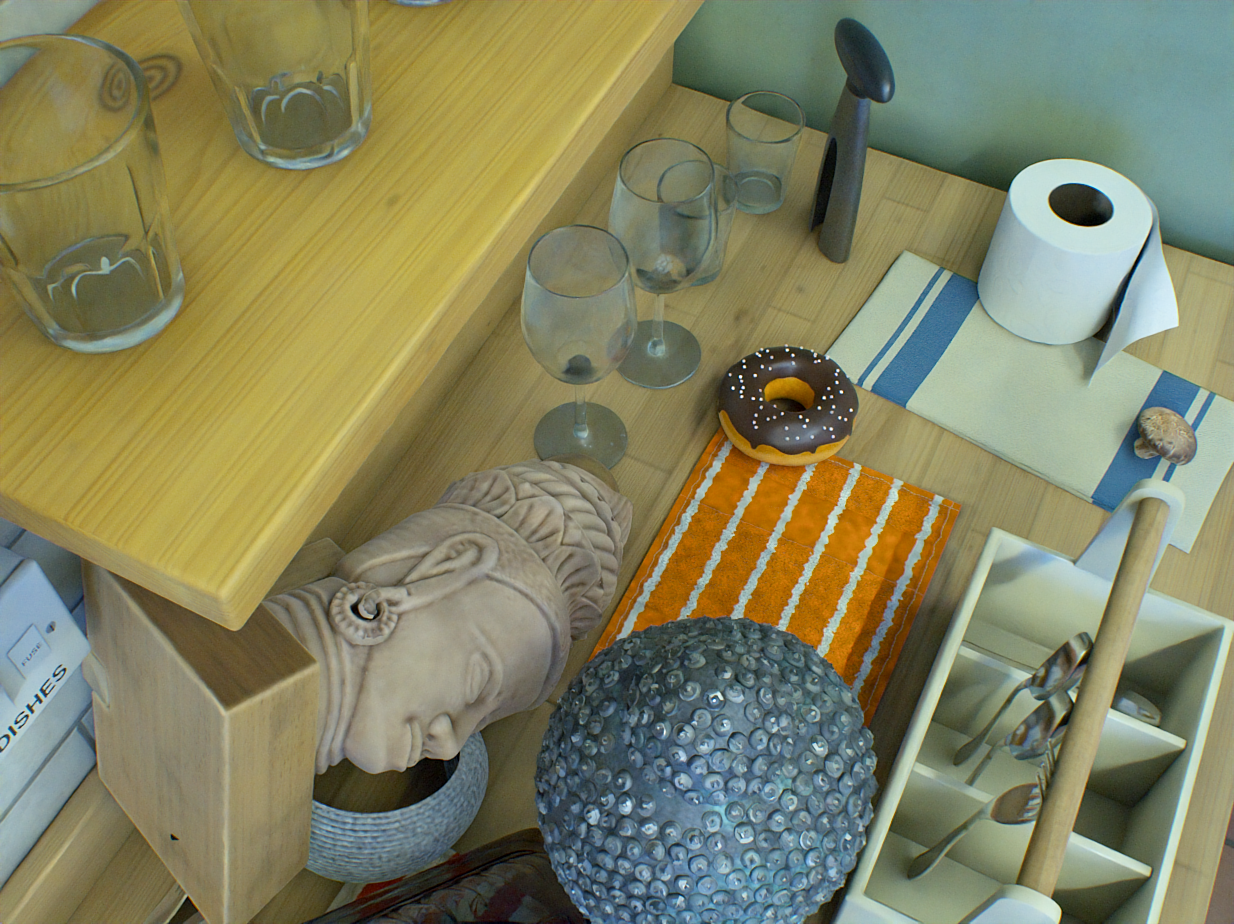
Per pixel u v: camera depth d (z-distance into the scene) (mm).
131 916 800
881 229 1127
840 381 979
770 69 1204
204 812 671
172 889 804
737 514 958
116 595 664
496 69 536
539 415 1015
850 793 610
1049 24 1046
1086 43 1044
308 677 652
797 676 621
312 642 711
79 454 427
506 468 857
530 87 529
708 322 1068
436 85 530
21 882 751
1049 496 972
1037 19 1048
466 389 1029
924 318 1067
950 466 987
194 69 536
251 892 708
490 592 766
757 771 577
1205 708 762
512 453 995
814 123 1226
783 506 962
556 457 904
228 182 499
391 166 504
